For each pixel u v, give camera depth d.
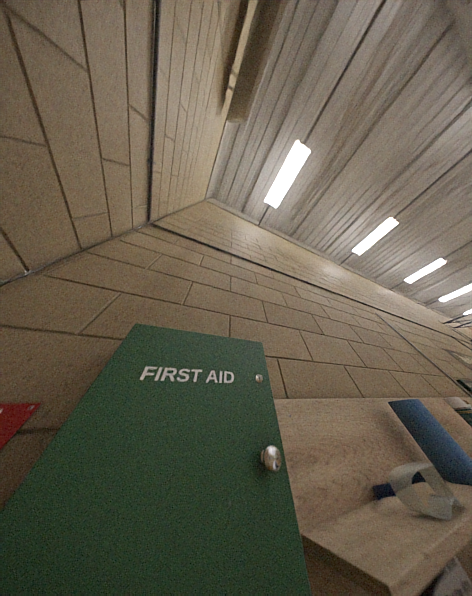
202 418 0.261
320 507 0.324
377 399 0.669
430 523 0.281
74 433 0.194
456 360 1.880
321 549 0.252
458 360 1.924
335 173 4.106
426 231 5.740
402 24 2.657
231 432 0.264
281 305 1.021
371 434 0.518
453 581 0.323
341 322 1.249
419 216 5.327
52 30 0.338
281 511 0.218
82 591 0.133
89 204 0.588
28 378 0.303
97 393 0.231
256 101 3.208
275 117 3.364
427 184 4.554
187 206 2.119
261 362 0.408
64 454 0.180
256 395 0.333
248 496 0.215
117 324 0.460
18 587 0.125
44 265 0.511
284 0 1.357
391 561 0.215
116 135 0.595
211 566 0.165
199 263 0.990
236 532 0.188
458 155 4.082
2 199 0.357
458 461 0.437
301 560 0.193
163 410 0.248
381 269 7.078
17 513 0.145
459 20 2.574
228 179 4.164
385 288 5.833
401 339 1.585
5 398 0.273
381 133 3.687
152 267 0.746
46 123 0.384
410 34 2.739
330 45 2.784
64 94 0.398
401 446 0.532
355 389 0.687
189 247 1.112
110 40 0.456
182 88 0.929
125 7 0.463
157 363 0.298
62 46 0.362
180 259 0.923
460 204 5.107
